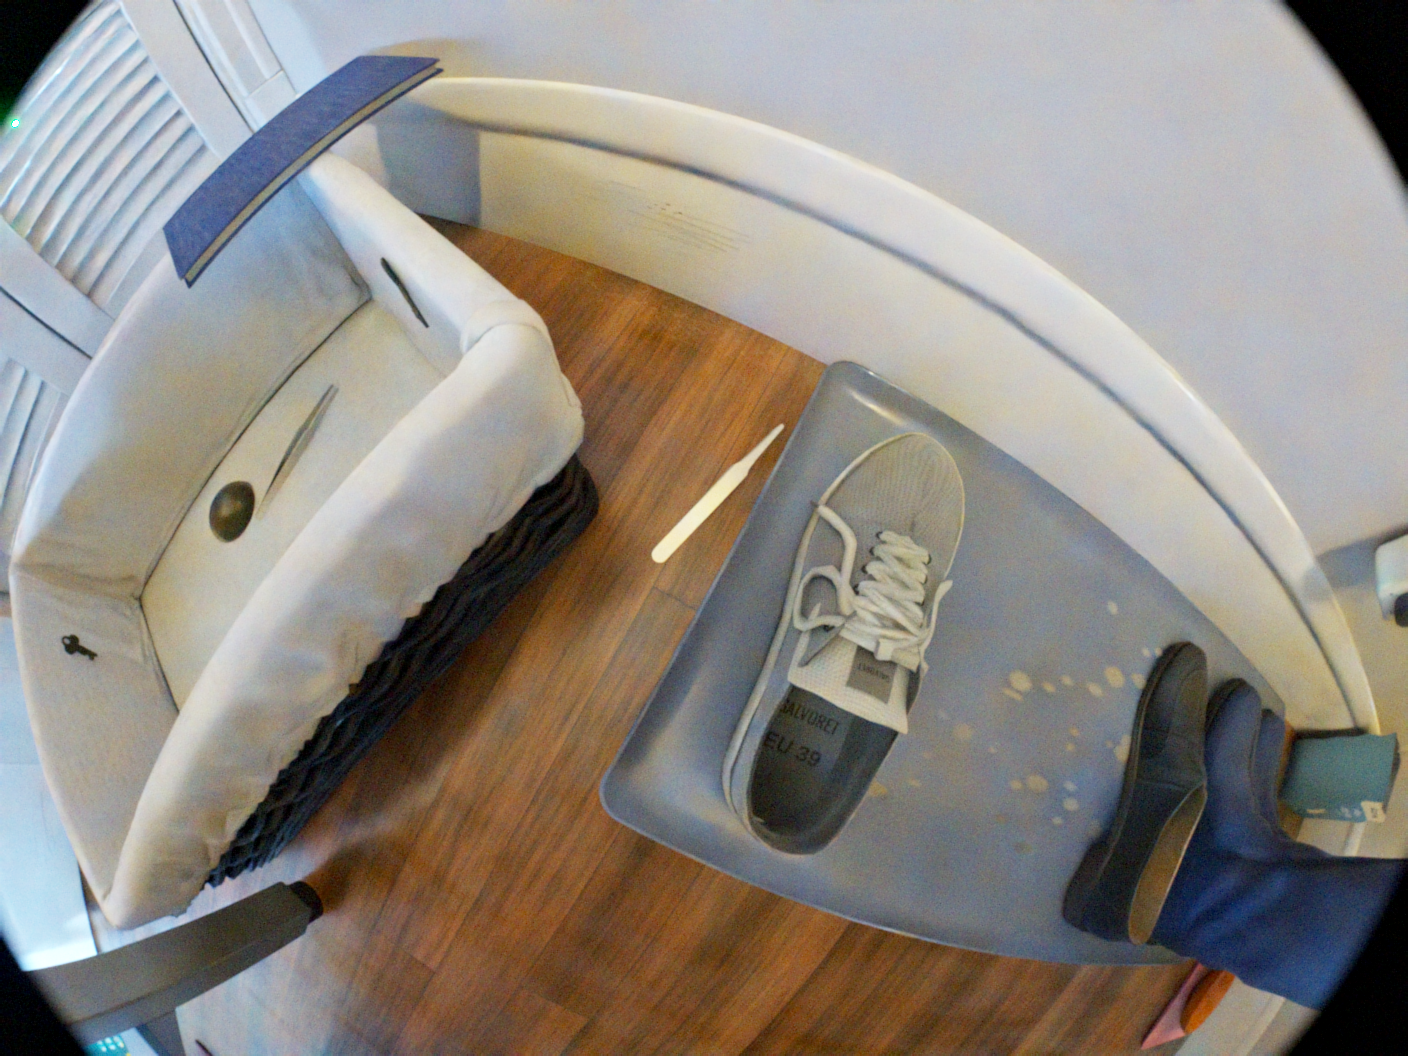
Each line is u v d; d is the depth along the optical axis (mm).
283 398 314
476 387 130
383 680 219
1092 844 251
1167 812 199
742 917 256
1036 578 304
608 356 344
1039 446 282
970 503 317
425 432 126
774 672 256
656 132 221
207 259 148
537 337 139
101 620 207
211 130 206
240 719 118
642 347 346
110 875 87
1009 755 275
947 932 236
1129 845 215
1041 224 167
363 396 312
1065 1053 187
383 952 237
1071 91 98
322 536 119
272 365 297
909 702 211
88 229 135
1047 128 121
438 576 168
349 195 155
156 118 134
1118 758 268
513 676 293
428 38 190
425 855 261
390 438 126
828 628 217
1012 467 310
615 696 291
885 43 127
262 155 159
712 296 338
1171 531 248
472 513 163
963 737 278
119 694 192
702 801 272
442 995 230
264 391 303
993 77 116
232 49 146
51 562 155
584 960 246
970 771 274
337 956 230
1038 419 262
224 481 297
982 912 246
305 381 317
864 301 267
